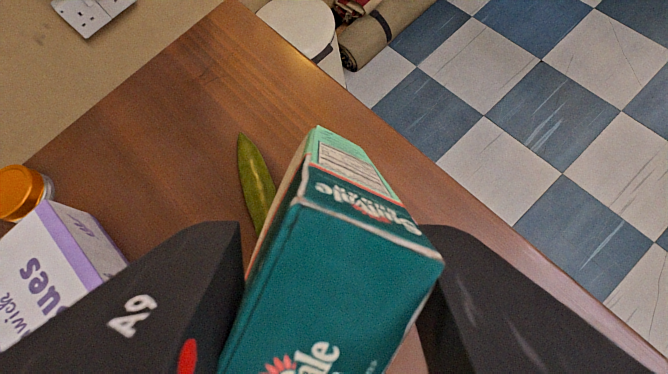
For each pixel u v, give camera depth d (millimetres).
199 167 452
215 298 87
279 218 118
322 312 85
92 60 876
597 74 1215
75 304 75
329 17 993
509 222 1098
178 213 435
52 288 348
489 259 92
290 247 81
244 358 87
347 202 91
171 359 63
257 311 84
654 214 1045
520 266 360
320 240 80
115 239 436
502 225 375
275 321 85
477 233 377
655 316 961
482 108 1236
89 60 871
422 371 342
